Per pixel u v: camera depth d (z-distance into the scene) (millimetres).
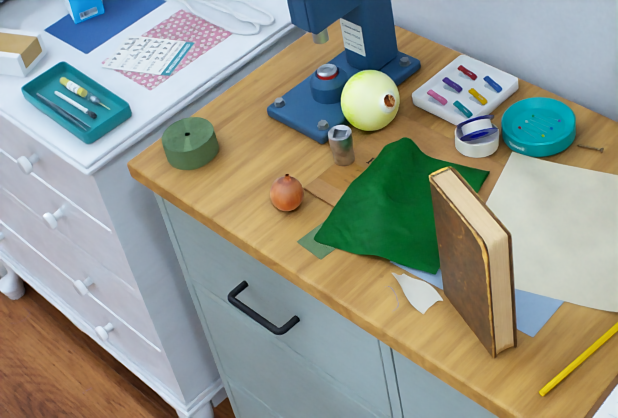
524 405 1101
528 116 1395
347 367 1395
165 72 1646
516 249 1252
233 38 1684
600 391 1097
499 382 1127
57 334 2435
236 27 1705
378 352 1297
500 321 1117
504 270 1066
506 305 1104
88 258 1829
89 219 1694
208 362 1925
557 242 1250
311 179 1395
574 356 1134
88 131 1573
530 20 1429
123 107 1594
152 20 1760
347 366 1393
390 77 1493
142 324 1831
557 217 1278
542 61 1460
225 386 1835
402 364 1269
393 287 1244
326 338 1388
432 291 1225
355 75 1409
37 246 2051
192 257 1570
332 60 1542
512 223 1279
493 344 1131
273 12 1718
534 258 1239
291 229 1337
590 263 1219
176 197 1418
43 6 1854
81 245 1817
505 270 1067
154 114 1579
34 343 2426
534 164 1347
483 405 1134
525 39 1459
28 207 1931
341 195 1360
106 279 1828
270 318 1489
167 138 1451
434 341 1179
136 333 1885
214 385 1957
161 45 1700
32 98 1625
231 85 1671
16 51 1690
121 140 1550
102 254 1756
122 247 1651
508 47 1495
